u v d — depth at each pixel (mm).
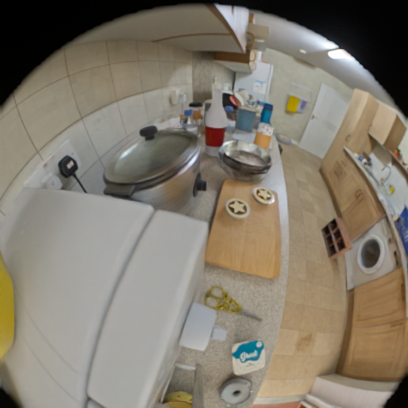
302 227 1488
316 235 1445
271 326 272
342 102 904
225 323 279
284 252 350
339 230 1205
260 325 274
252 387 208
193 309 105
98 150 306
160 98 418
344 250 1095
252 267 314
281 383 784
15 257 56
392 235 524
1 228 73
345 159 1242
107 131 298
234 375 226
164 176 235
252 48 299
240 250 332
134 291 55
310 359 853
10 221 76
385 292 509
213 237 346
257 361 200
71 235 64
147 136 242
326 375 711
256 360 201
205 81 656
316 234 1452
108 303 54
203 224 70
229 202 371
